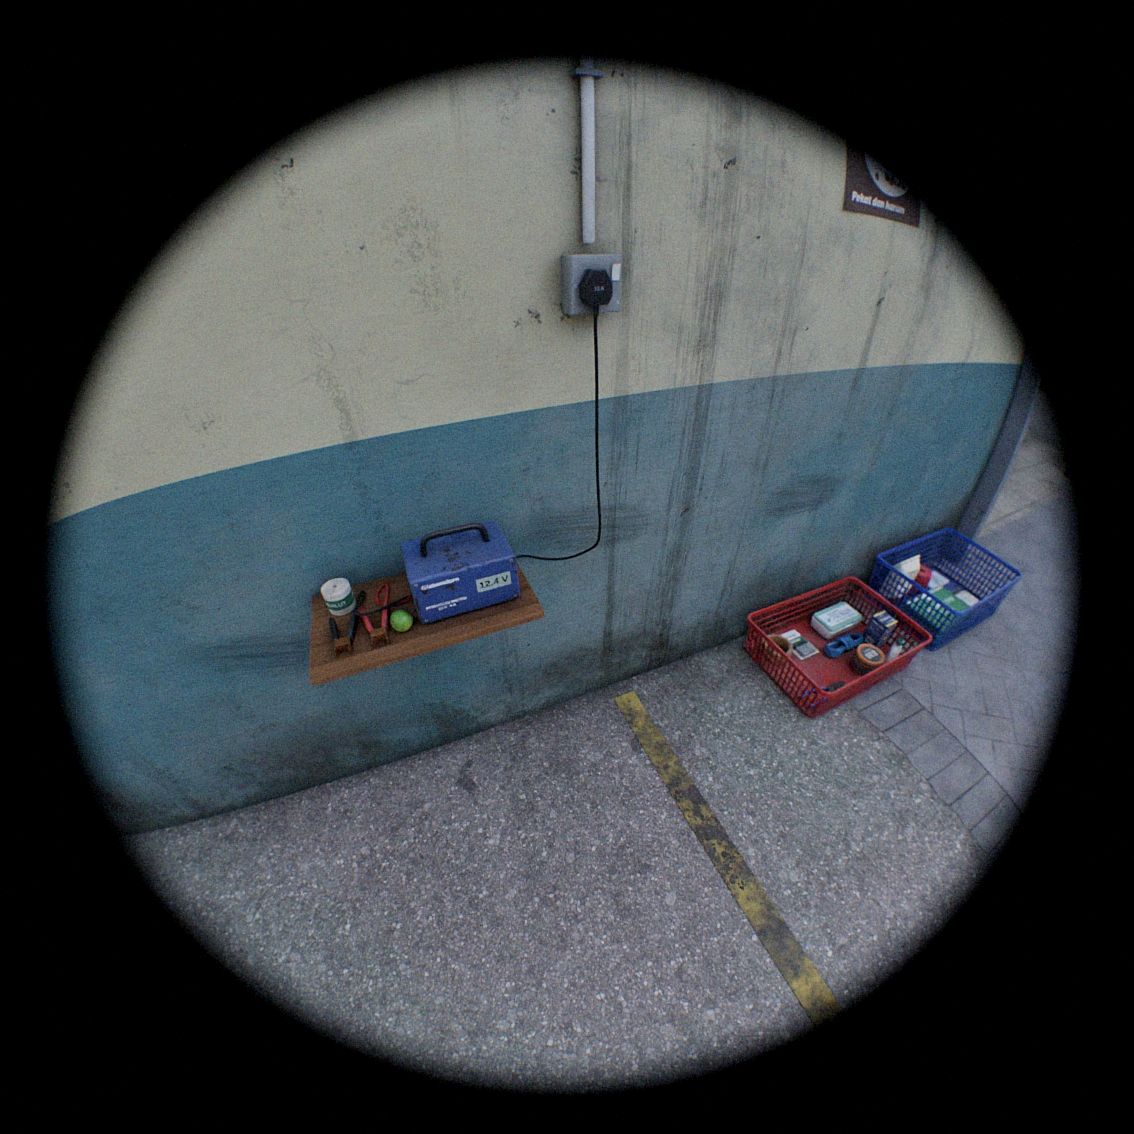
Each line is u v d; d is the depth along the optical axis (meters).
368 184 0.526
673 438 0.965
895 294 0.960
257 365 0.600
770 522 1.264
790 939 0.861
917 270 0.940
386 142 0.502
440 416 0.752
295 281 0.561
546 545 1.000
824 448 1.174
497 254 0.640
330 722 1.056
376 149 0.503
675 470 1.018
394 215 0.561
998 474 1.593
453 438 0.782
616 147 0.603
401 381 0.695
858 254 0.860
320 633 0.768
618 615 1.240
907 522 1.603
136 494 0.620
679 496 1.070
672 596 1.284
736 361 0.911
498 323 0.700
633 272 0.729
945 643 1.486
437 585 0.729
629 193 0.651
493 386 0.757
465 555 0.759
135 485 0.613
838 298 0.910
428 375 0.706
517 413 0.801
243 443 0.651
